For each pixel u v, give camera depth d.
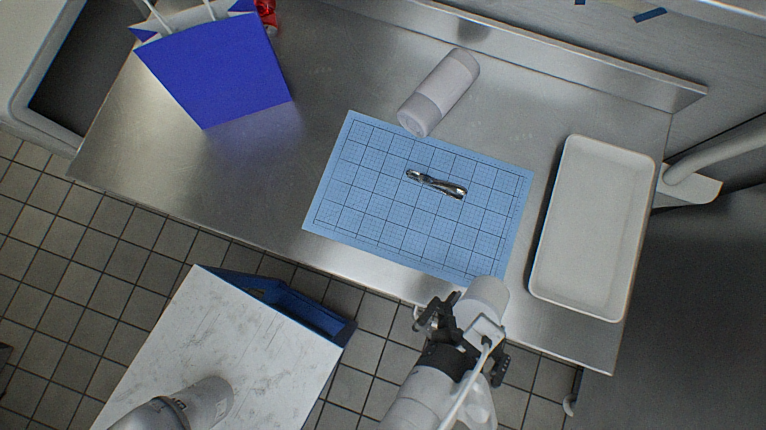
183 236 1.790
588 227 0.904
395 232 0.901
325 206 0.913
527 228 0.908
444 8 0.905
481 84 0.978
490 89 0.975
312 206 0.913
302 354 0.880
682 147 1.114
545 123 0.958
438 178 0.926
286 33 1.004
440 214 0.909
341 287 1.747
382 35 1.003
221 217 0.912
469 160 0.935
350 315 1.724
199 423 0.692
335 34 1.004
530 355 1.692
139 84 0.977
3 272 1.758
